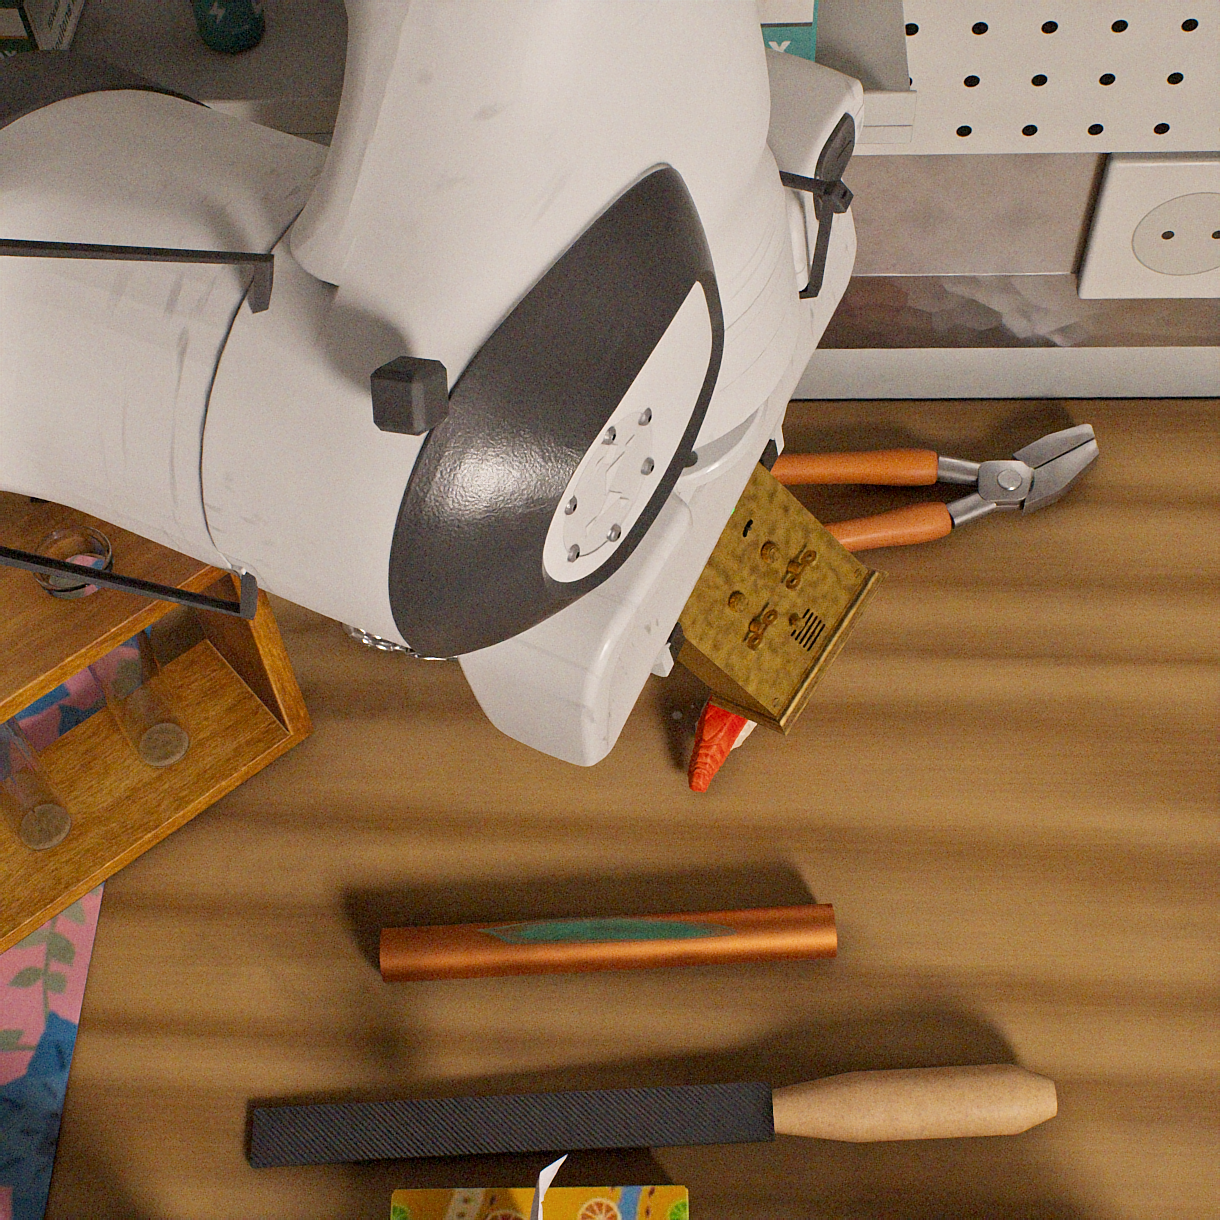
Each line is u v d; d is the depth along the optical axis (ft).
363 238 1.203
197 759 2.677
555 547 1.274
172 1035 2.503
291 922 2.582
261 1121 2.422
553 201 1.219
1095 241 2.677
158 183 1.280
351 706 2.761
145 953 2.567
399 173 1.198
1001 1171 2.361
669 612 1.917
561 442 1.212
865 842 2.610
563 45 1.187
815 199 1.690
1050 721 2.699
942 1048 2.449
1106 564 2.837
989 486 2.870
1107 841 2.595
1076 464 2.883
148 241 1.259
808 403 3.027
